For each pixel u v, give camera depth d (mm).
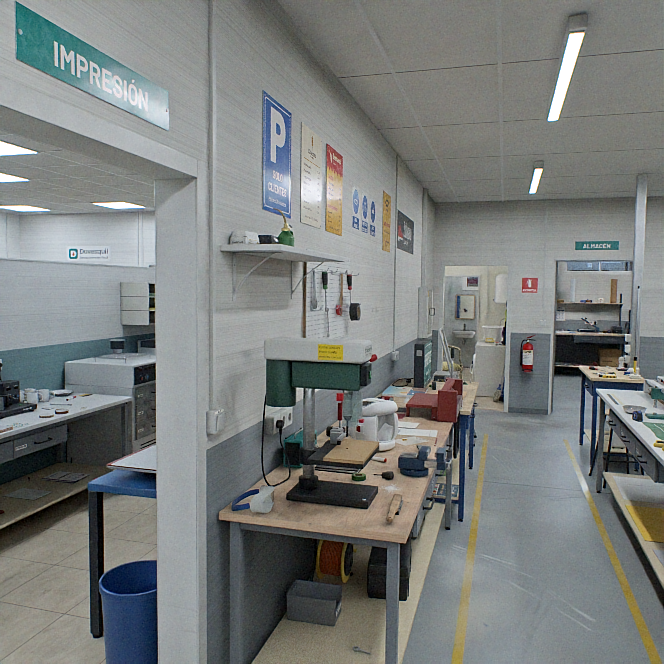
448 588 3491
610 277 12628
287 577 3029
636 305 6507
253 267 2506
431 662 2794
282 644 2618
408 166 6213
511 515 4642
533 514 4668
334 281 3623
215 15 2088
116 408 5208
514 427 7653
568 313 12898
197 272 2037
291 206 2926
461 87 3784
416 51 3223
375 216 4793
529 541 4162
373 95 3960
